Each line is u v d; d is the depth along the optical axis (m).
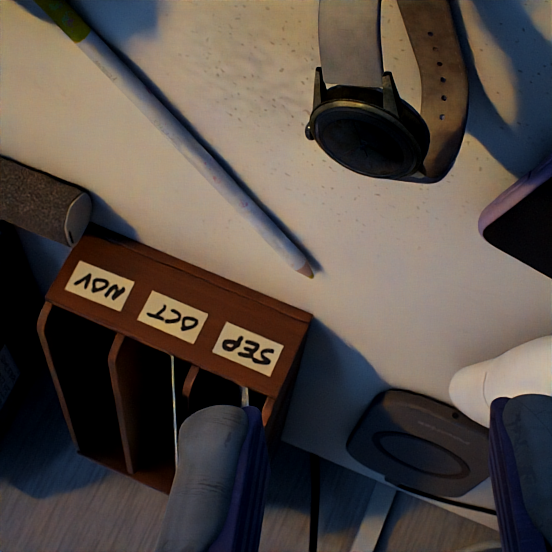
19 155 0.488
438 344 0.478
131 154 0.439
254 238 0.461
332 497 0.749
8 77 0.424
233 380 0.491
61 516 0.730
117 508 0.736
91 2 0.351
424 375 0.517
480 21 0.281
